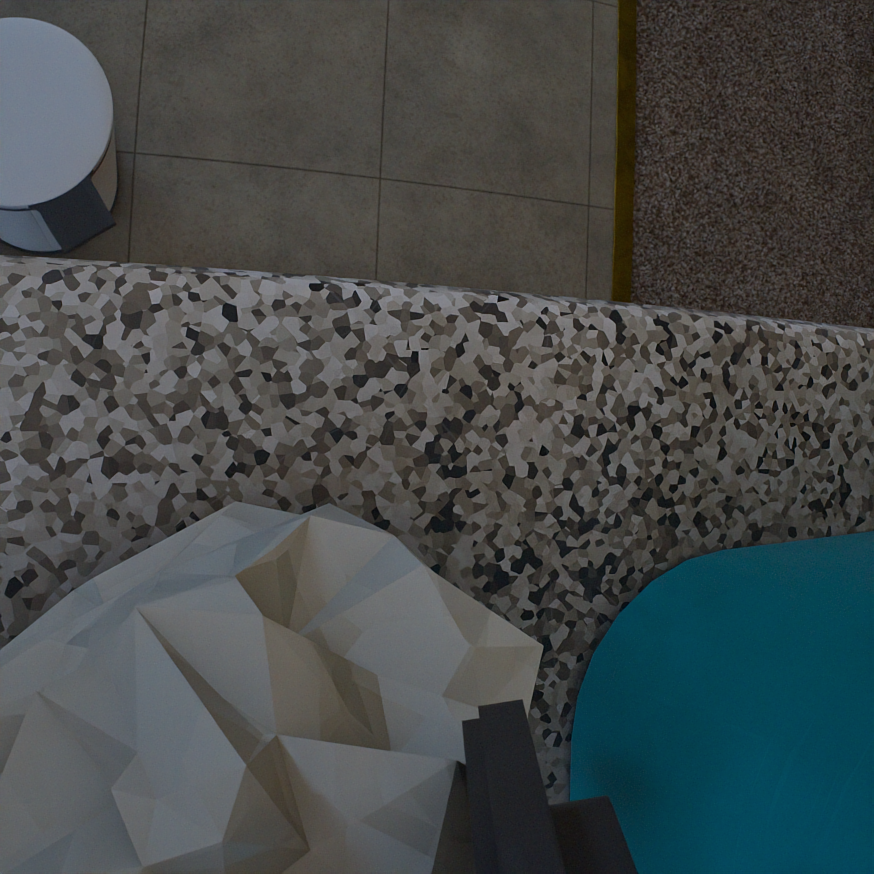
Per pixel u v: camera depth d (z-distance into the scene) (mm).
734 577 153
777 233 1306
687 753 129
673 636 147
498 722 88
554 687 165
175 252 998
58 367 131
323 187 1056
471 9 1111
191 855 75
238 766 75
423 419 153
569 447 163
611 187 1197
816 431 185
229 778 75
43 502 131
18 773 82
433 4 1093
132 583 122
